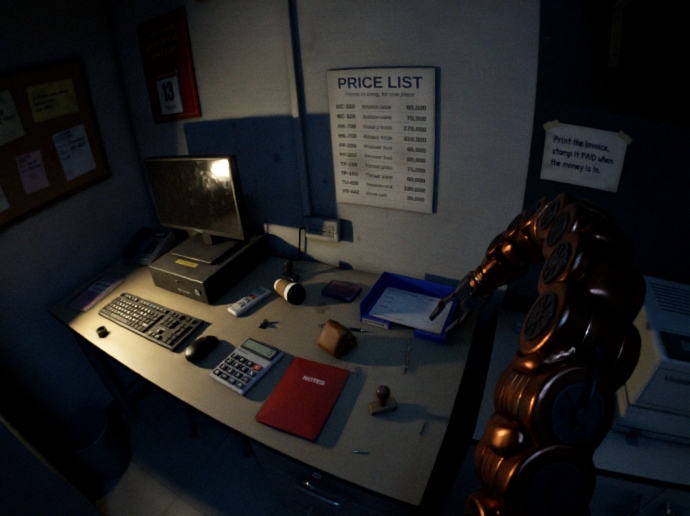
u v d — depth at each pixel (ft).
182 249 4.151
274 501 4.100
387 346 3.047
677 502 1.722
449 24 2.365
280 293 3.671
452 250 3.444
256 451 2.755
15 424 3.191
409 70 2.697
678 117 1.849
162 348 3.192
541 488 0.779
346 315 3.448
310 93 3.240
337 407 2.546
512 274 2.190
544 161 2.579
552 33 2.038
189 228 4.041
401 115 2.947
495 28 2.225
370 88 2.934
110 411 5.117
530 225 1.762
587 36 1.923
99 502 3.927
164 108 4.089
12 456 2.512
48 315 4.014
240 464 4.588
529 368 0.941
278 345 3.158
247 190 4.264
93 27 3.592
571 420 0.799
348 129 3.246
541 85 2.289
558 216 1.283
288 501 3.233
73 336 4.417
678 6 1.368
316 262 4.333
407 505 1.896
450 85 2.640
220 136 4.012
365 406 2.533
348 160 3.423
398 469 2.074
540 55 2.171
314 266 4.257
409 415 2.427
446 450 4.544
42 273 3.860
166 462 4.582
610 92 2.045
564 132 2.378
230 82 3.550
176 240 5.065
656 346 1.743
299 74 3.175
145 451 4.727
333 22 2.752
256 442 2.362
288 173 3.862
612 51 1.869
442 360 2.845
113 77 4.130
